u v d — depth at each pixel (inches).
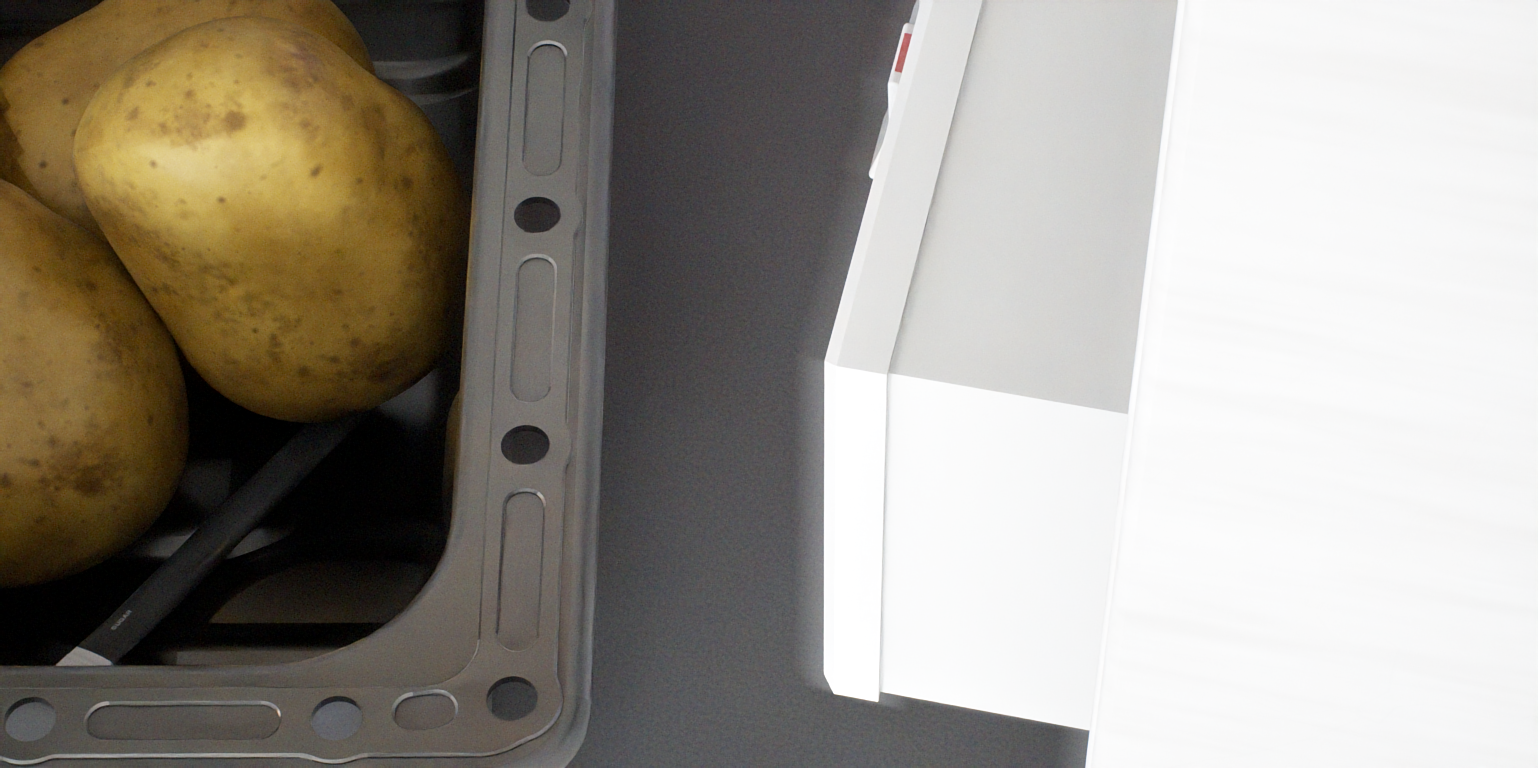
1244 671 17.70
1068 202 20.80
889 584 21.87
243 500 32.38
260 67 29.99
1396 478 16.13
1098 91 21.29
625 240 34.96
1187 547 16.94
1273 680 17.70
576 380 27.63
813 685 31.98
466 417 27.46
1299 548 16.74
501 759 25.68
